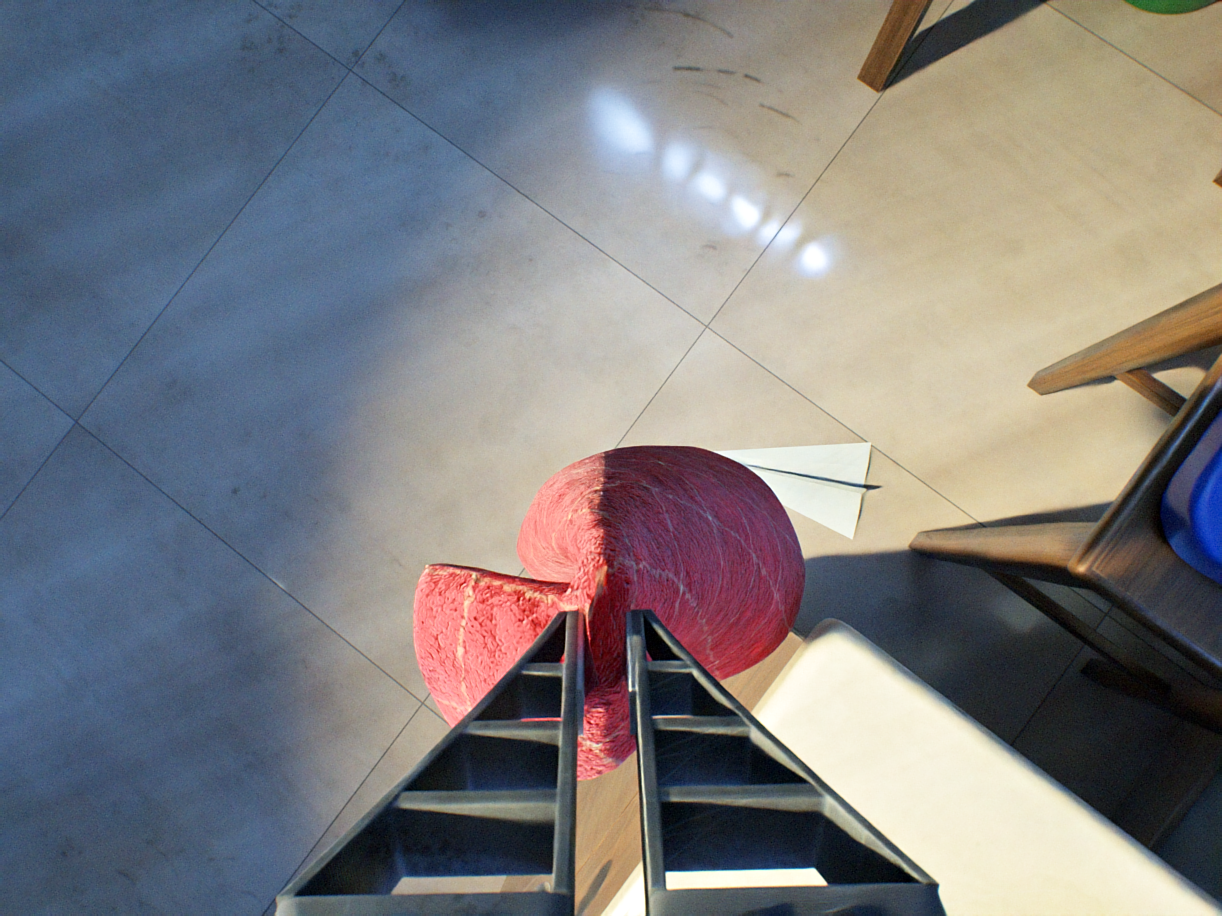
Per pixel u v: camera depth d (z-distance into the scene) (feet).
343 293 3.676
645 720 0.454
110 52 3.847
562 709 0.463
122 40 3.848
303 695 3.536
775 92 3.628
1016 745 3.335
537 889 1.411
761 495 1.162
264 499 3.619
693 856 0.424
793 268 3.557
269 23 3.808
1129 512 1.808
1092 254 3.481
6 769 3.591
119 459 3.677
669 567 0.670
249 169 3.754
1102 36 3.557
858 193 3.567
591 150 3.659
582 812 2.264
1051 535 2.179
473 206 3.672
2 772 3.591
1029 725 3.339
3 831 3.569
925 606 3.404
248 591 3.589
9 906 3.539
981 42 3.588
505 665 0.583
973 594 3.395
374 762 3.493
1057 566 2.089
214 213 3.747
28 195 3.812
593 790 2.362
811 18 3.646
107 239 3.769
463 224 3.668
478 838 0.415
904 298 3.516
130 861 3.523
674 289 3.582
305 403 3.644
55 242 3.784
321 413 3.636
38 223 3.797
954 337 3.489
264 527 3.609
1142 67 3.535
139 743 3.563
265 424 3.648
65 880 3.534
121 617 3.615
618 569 0.538
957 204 3.535
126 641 3.605
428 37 3.753
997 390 3.459
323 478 3.611
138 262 3.750
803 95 3.619
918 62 3.599
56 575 3.650
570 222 3.637
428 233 3.674
